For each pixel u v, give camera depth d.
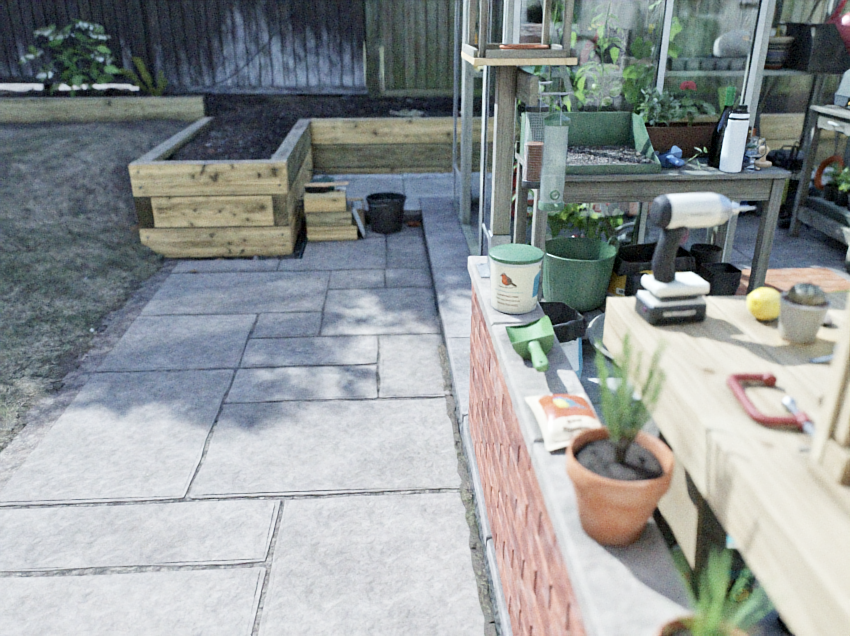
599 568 1.048
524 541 1.524
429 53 6.694
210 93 6.684
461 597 1.961
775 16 6.739
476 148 6.217
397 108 6.658
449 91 6.818
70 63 6.182
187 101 6.169
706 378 1.154
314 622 1.882
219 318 3.695
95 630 1.859
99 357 3.289
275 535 2.198
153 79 6.644
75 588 1.992
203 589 1.986
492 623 1.875
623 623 0.955
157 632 1.853
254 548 2.135
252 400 2.935
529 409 1.458
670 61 4.667
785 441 0.988
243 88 6.701
